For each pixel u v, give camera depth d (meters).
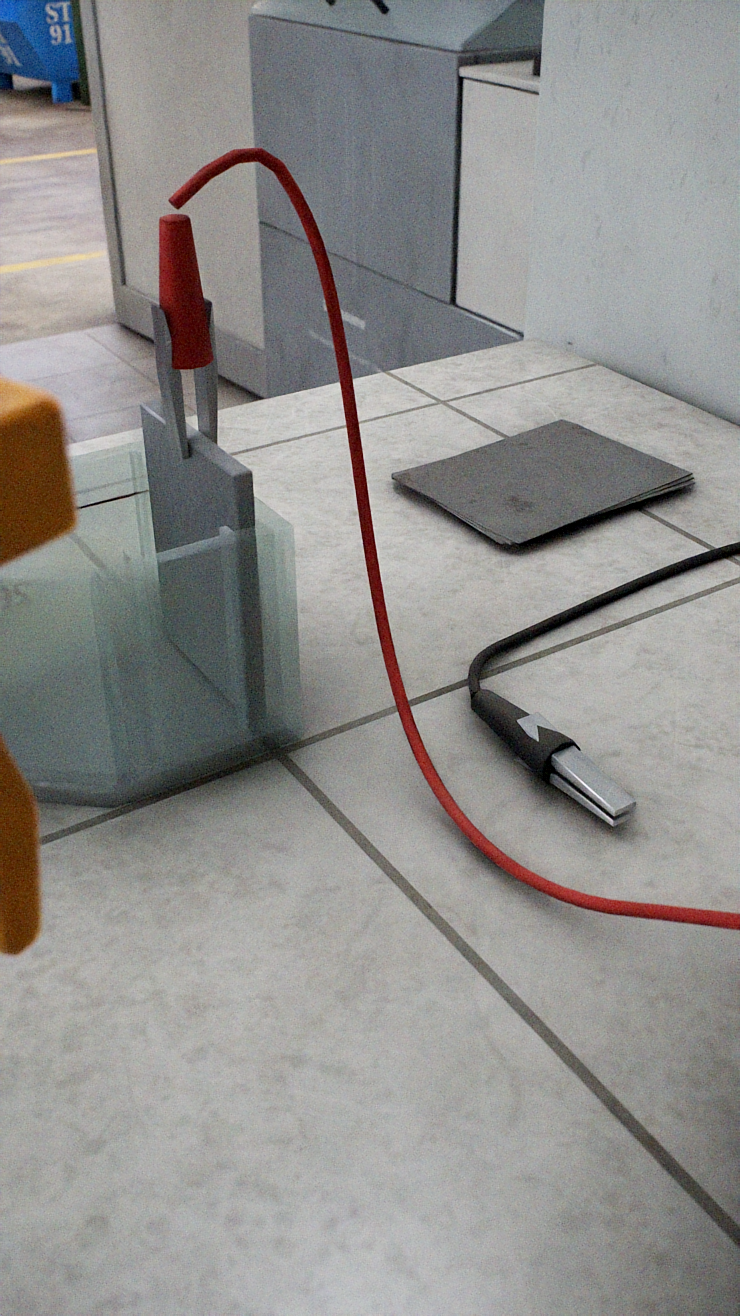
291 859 0.329
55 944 0.303
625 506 0.504
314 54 2.077
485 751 0.368
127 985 0.292
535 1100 0.265
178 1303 0.228
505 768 0.361
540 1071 0.271
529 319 0.729
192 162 2.876
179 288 0.321
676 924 0.308
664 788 0.353
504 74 1.715
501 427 0.573
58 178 5.017
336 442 0.559
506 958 0.299
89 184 4.922
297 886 0.320
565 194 0.672
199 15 2.655
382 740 0.372
